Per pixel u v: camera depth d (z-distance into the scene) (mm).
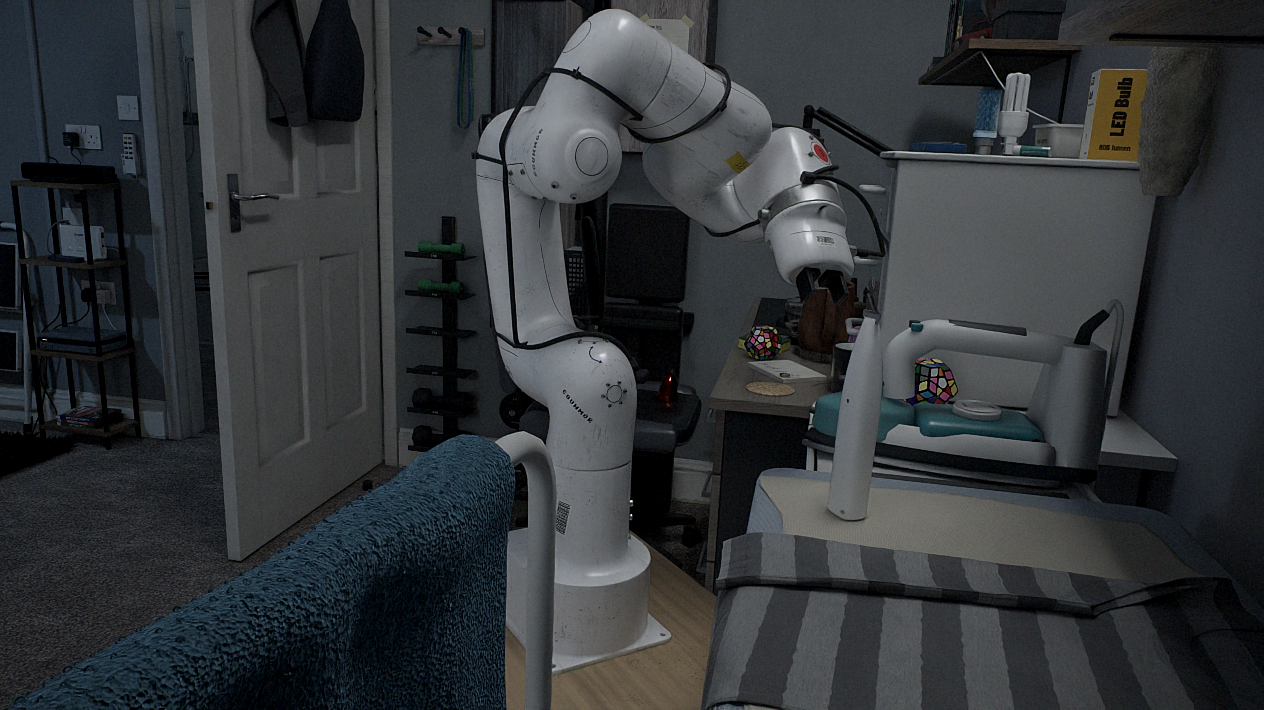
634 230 2765
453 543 357
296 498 2740
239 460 2441
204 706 243
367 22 2905
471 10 2867
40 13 3181
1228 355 957
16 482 2976
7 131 3315
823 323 1954
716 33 2731
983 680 512
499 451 414
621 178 2888
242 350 2411
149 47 3113
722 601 619
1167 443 1094
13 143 3321
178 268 3342
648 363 2819
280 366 2600
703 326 2940
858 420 712
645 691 750
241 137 2345
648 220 2752
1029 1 1622
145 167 3230
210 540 2621
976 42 1649
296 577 283
